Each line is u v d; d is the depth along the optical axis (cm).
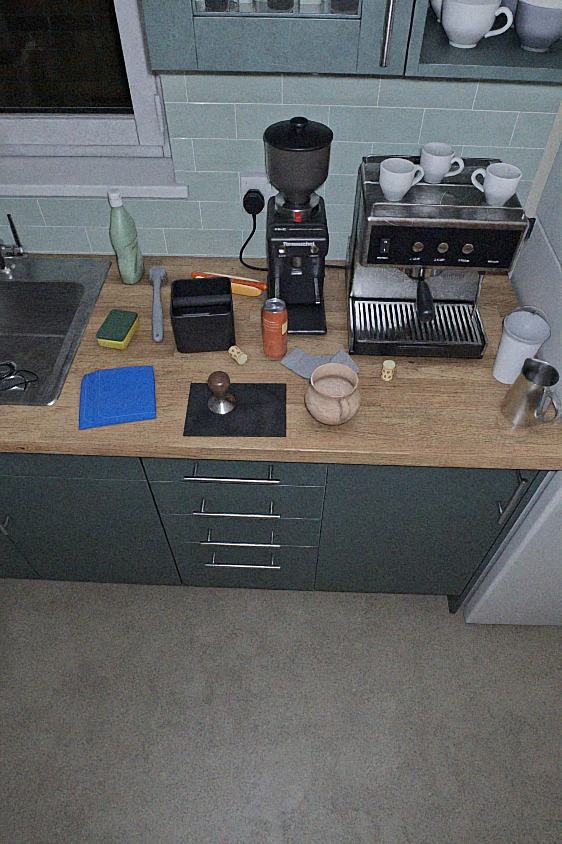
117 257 133.4
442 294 124.3
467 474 117.7
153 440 107.6
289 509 131.3
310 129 104.7
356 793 147.2
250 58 80.8
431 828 142.3
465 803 145.8
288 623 176.3
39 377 141.4
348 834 141.4
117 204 124.0
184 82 113.5
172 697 162.1
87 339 125.5
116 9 112.3
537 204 131.4
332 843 140.2
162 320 127.5
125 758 152.0
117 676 165.6
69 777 148.8
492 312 132.6
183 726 157.3
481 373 119.7
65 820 142.6
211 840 140.4
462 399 114.9
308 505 129.6
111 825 142.1
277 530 139.4
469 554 146.1
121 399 112.8
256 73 111.8
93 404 111.6
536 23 80.6
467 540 140.2
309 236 110.6
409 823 143.0
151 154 138.0
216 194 132.5
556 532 126.0
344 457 107.7
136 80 122.8
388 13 72.2
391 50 79.3
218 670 167.1
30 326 149.5
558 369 115.7
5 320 148.3
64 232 141.7
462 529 135.9
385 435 108.8
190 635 173.7
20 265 142.8
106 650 170.4
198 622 176.3
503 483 119.9
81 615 177.2
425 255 101.9
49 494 130.0
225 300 119.3
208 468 119.3
